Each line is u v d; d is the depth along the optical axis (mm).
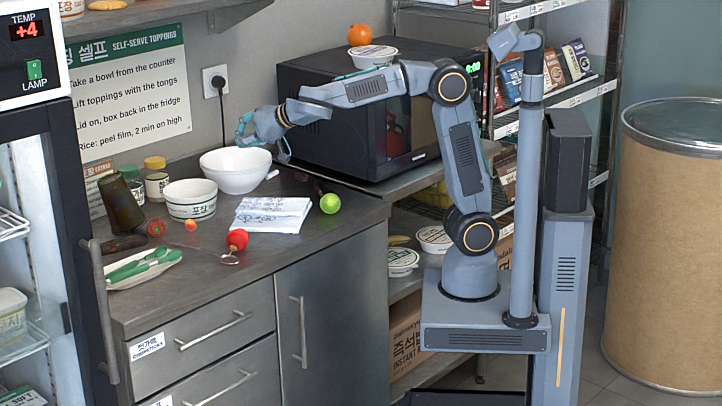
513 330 2176
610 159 3644
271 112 2105
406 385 2893
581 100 3339
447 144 2149
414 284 2733
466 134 2149
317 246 2260
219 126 2682
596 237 3986
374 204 2430
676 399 3097
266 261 2138
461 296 2291
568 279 2190
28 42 1535
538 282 2257
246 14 2464
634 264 3078
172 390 2033
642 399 3101
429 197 3317
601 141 3823
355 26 2796
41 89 1574
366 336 2525
